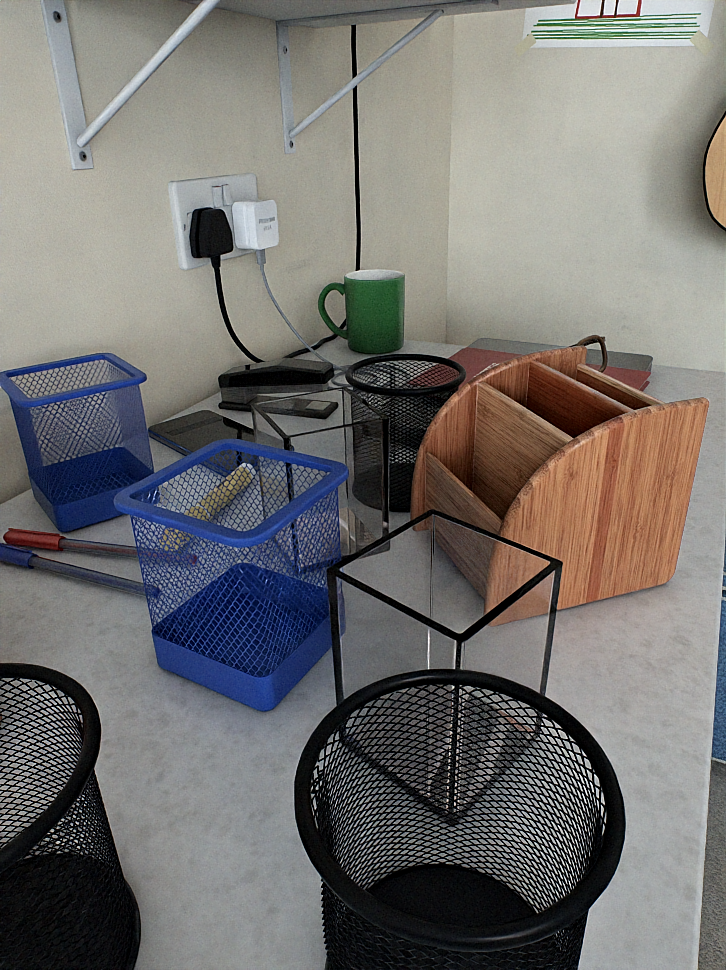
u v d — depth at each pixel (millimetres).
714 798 1168
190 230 727
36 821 191
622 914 264
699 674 377
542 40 1216
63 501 570
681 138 1187
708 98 1148
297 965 251
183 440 661
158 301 719
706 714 351
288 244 914
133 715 361
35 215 575
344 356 922
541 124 1271
